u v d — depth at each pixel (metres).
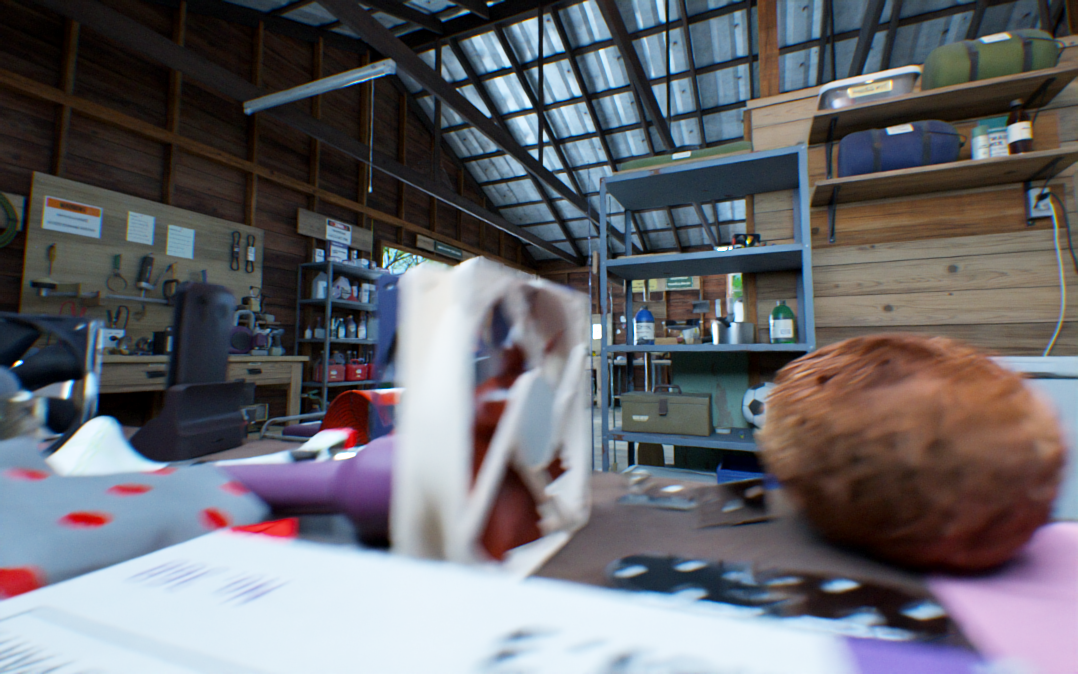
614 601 0.116
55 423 0.394
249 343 3.596
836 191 2.025
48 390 0.523
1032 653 0.144
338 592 0.121
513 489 0.202
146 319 3.450
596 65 5.416
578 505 0.250
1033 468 0.179
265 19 4.395
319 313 4.858
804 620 0.149
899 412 0.194
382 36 2.661
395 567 0.135
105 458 0.318
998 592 0.182
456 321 0.159
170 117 3.693
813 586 0.171
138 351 3.063
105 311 3.243
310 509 0.240
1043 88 1.810
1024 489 0.178
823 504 0.216
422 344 0.170
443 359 0.167
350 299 4.675
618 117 6.013
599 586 0.188
